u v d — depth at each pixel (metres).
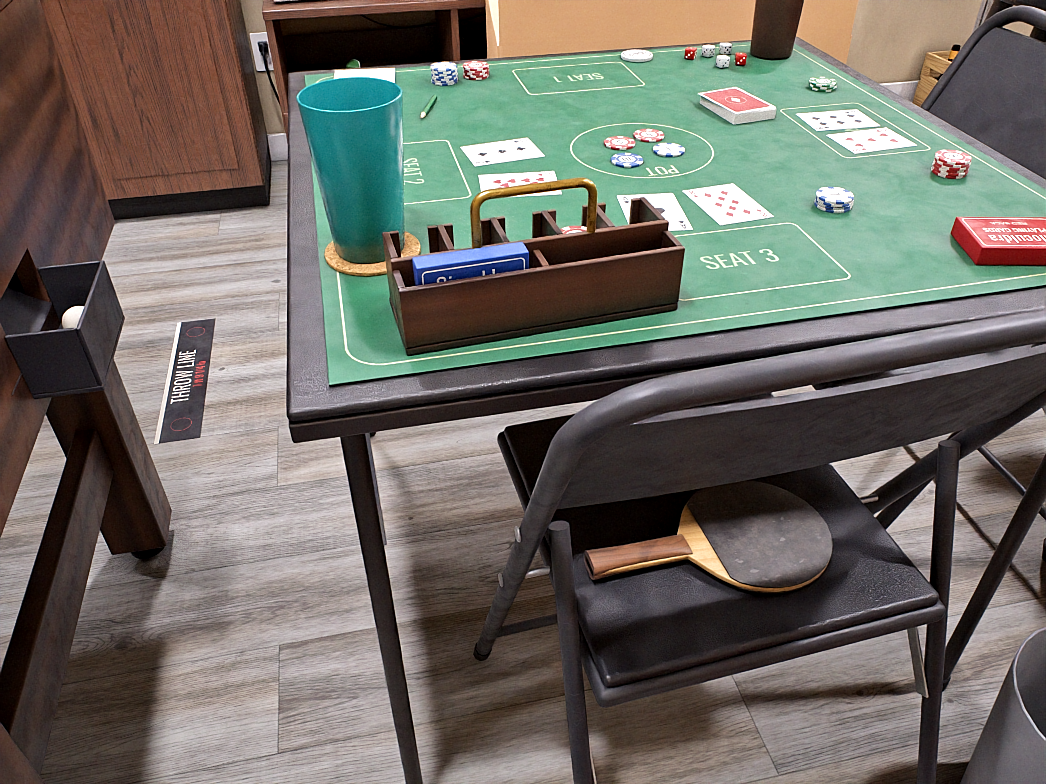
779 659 0.782
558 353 0.688
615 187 0.941
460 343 0.691
